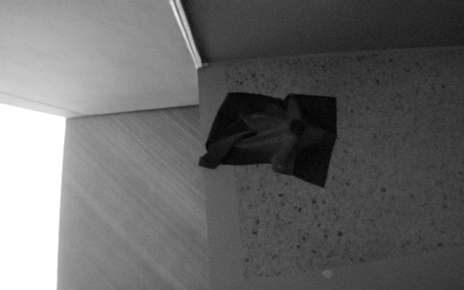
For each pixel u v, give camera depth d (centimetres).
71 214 120.6
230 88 59.7
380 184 53.9
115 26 50.6
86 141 130.5
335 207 52.5
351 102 59.0
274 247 50.4
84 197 122.8
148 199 123.0
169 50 65.0
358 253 50.1
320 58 62.1
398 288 48.4
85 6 42.9
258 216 52.0
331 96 59.4
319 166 54.5
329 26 48.4
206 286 112.8
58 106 107.2
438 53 63.1
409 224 51.6
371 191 53.5
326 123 57.1
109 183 124.8
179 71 81.5
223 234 51.1
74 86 84.0
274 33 49.5
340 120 57.8
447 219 51.9
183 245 117.5
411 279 48.8
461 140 56.7
